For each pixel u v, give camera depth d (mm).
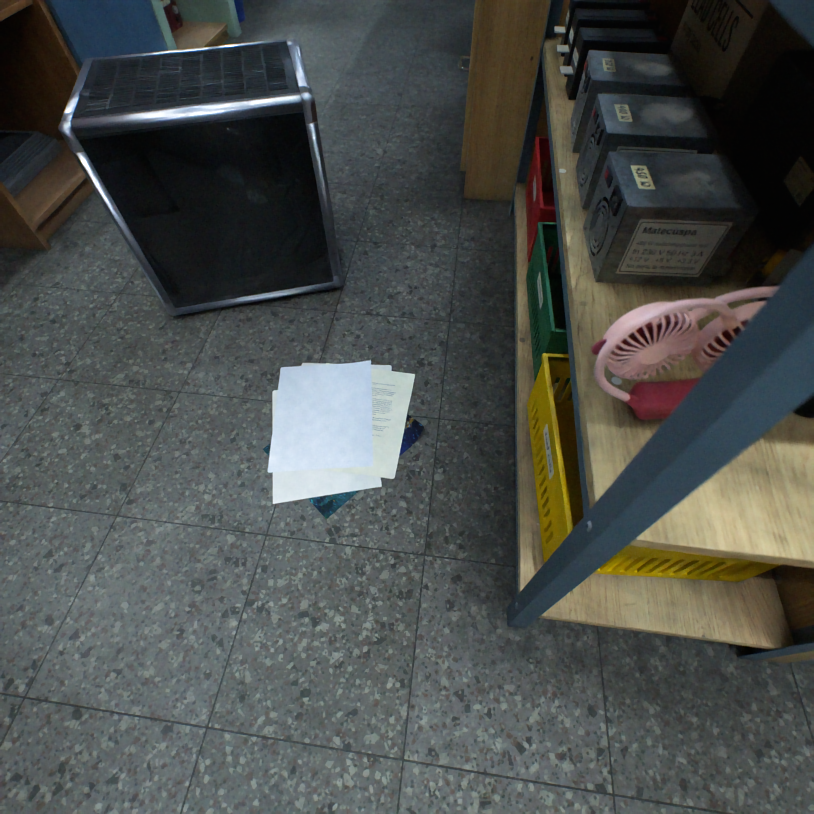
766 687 716
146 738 687
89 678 732
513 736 684
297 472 933
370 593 801
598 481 428
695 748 673
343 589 805
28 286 1266
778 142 629
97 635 767
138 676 733
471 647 751
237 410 1023
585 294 572
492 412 1013
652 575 708
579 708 703
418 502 895
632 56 728
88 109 821
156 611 787
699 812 633
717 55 821
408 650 750
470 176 1424
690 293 571
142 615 784
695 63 898
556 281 1101
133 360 1109
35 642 762
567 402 882
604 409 474
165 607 791
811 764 662
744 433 248
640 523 361
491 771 661
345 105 1876
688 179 525
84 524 877
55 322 1185
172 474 935
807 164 571
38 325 1180
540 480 773
